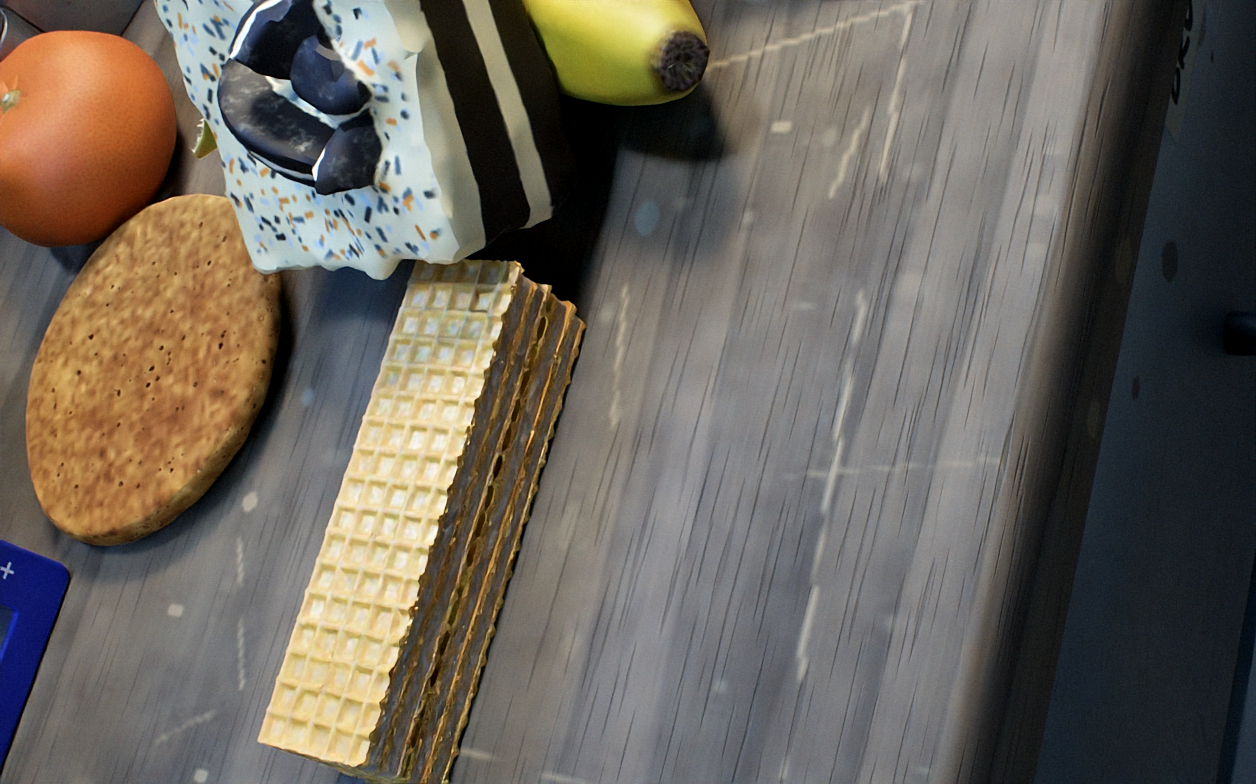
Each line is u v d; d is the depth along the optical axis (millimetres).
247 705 367
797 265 337
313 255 361
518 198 340
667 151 364
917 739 289
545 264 370
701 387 338
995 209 319
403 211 330
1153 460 387
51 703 397
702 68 337
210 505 395
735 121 358
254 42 325
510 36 340
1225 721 434
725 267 346
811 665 304
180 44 366
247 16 328
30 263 463
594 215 368
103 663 393
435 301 348
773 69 358
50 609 404
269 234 371
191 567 390
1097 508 363
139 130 426
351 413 383
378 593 327
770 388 330
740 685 310
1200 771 421
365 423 345
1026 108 324
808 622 307
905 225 328
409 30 318
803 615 308
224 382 390
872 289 326
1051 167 316
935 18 342
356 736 317
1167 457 393
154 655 386
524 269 373
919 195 329
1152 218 379
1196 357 405
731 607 316
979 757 290
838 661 302
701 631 318
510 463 342
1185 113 392
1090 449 321
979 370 309
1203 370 409
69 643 401
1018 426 302
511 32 340
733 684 310
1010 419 302
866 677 298
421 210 327
